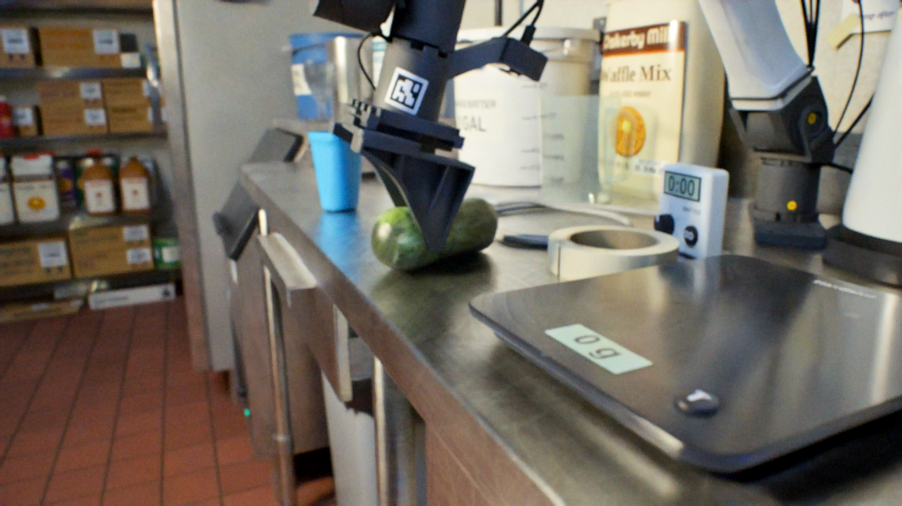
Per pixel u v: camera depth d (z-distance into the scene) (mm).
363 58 1676
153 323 3081
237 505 1697
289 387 1617
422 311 447
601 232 581
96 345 2813
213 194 2039
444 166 496
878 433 279
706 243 555
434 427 359
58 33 3061
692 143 837
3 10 3199
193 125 1972
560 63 965
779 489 241
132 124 3322
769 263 472
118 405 2262
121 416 2181
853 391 270
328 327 683
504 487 280
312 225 745
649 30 846
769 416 251
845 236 542
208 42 1938
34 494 1751
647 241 557
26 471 1860
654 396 269
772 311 370
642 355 311
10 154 3264
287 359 1599
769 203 686
